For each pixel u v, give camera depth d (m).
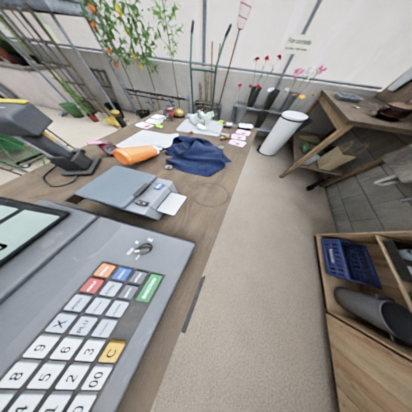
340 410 0.570
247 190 1.480
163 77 1.916
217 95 1.944
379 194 1.020
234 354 0.690
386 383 0.495
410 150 0.738
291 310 0.825
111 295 0.155
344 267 0.827
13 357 0.117
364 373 0.553
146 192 0.236
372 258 0.885
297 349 0.718
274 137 1.671
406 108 0.813
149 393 0.149
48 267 0.159
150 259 0.191
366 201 1.087
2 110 0.215
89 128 2.125
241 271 0.946
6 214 0.142
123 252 0.184
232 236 1.113
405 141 1.010
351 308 0.733
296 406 0.603
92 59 1.953
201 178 0.388
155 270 0.187
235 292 0.863
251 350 0.704
